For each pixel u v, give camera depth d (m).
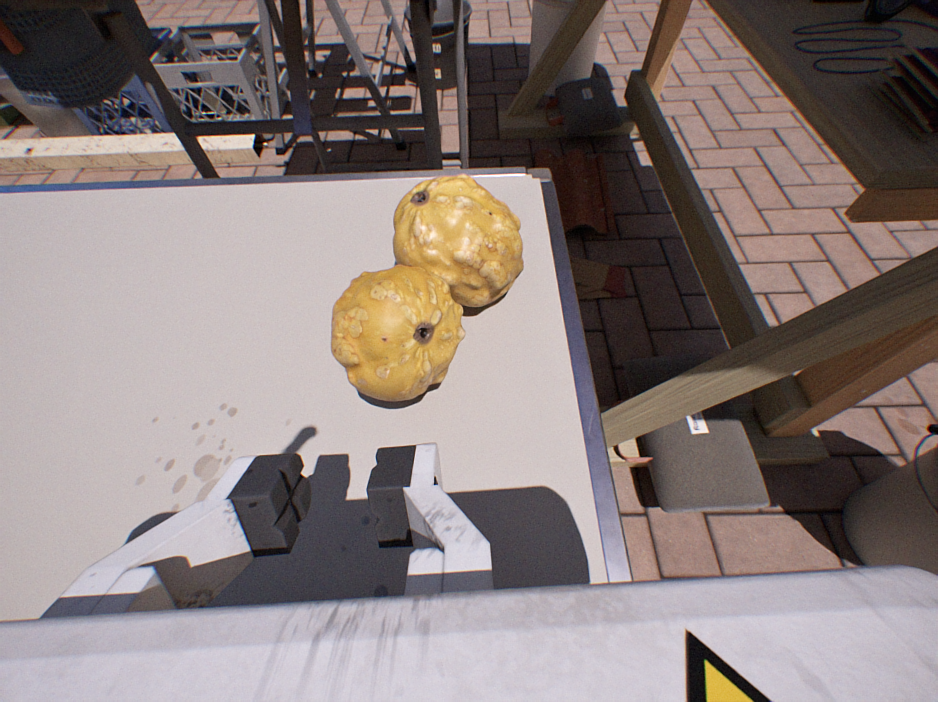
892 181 0.436
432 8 0.471
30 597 0.175
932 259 0.417
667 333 1.077
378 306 0.160
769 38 0.593
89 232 0.302
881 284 0.448
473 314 0.248
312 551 0.181
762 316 0.860
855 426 0.923
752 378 0.578
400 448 0.099
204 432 0.213
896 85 0.473
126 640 0.052
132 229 0.302
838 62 0.547
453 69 1.743
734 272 0.928
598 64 1.887
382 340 0.160
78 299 0.267
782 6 0.651
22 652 0.052
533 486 0.192
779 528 0.815
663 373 0.881
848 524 0.795
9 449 0.212
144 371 0.235
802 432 0.845
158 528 0.081
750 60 1.852
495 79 1.849
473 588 0.063
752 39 0.612
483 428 0.208
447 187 0.206
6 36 0.491
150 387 0.229
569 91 1.542
